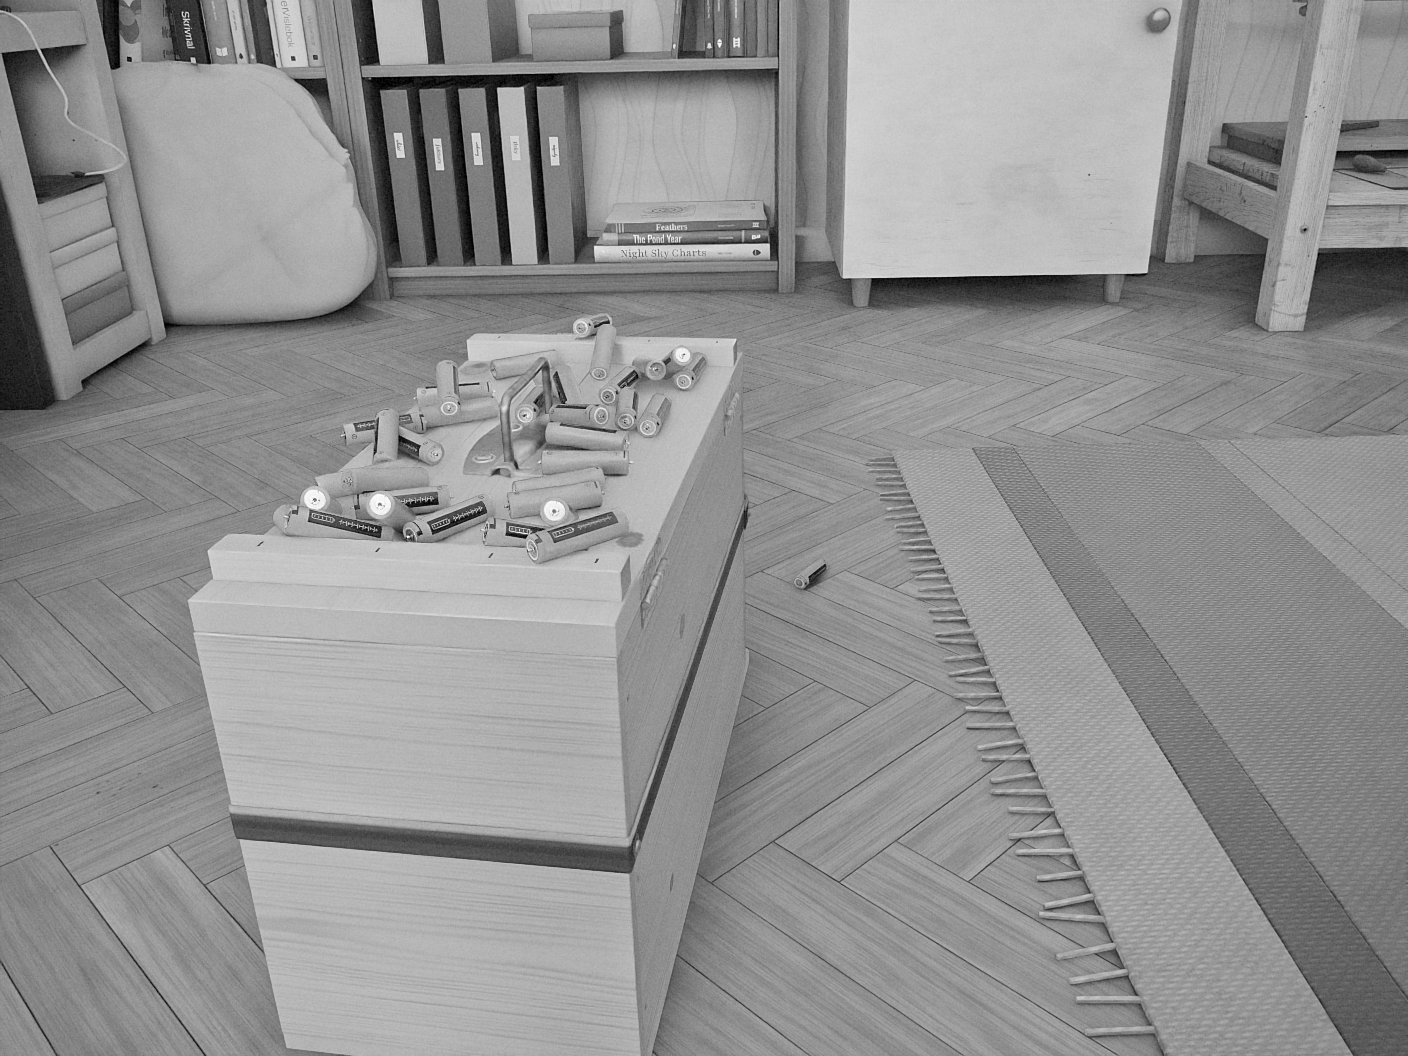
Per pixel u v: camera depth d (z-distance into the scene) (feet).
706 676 2.703
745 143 8.132
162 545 4.341
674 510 2.220
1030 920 2.536
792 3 6.901
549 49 7.121
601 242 7.658
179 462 5.098
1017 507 4.429
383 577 1.894
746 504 3.194
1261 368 5.963
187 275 6.891
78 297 6.109
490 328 6.962
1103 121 6.634
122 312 6.547
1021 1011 2.316
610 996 2.086
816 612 3.780
